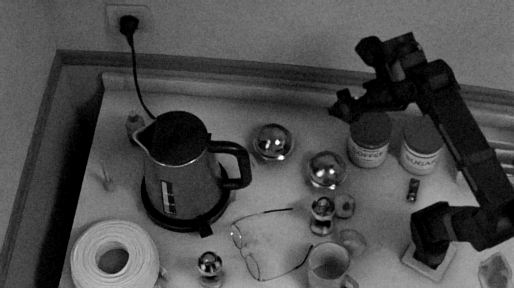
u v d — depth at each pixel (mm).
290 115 1896
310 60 1779
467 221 1376
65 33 1826
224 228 1808
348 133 1865
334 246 1675
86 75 1962
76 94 2040
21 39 1662
